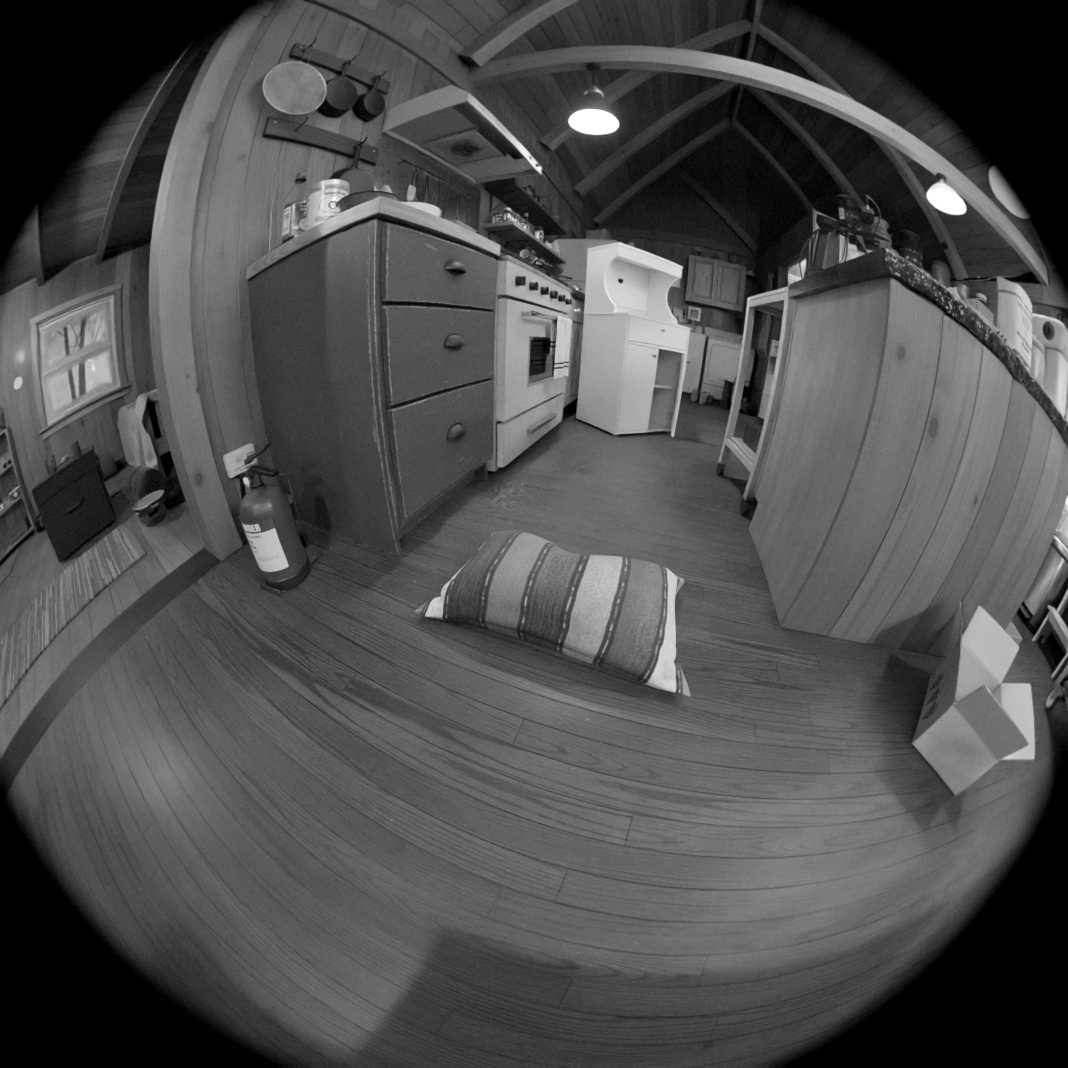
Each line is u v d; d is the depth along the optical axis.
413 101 0.599
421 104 0.610
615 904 0.274
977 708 0.180
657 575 0.691
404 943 0.203
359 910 0.233
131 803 0.177
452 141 0.916
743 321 4.089
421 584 0.846
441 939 0.220
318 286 0.602
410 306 0.670
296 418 0.840
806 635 0.694
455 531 1.064
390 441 0.781
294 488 1.004
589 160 2.421
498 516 1.154
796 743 0.454
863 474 0.485
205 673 0.505
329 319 0.641
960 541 0.385
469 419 1.083
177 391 0.565
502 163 1.204
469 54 0.591
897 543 0.496
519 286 1.094
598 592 0.627
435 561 0.930
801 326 0.741
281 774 0.387
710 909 0.236
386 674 0.609
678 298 4.321
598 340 1.930
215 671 0.519
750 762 0.445
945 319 0.224
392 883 0.284
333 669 0.599
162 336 0.452
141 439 1.326
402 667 0.629
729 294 3.751
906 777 0.282
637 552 1.006
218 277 0.545
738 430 2.702
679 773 0.451
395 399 0.730
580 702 0.585
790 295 0.752
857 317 0.427
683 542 1.063
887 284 0.286
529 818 0.399
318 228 0.506
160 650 0.506
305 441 0.870
